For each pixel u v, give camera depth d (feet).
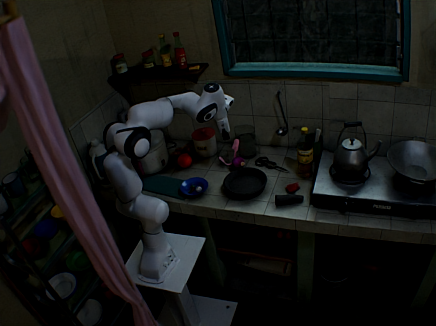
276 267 6.981
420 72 4.834
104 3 6.315
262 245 6.429
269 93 6.192
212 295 7.273
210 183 6.207
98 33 6.361
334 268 6.552
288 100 6.126
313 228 5.097
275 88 6.088
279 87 6.046
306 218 5.090
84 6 5.879
